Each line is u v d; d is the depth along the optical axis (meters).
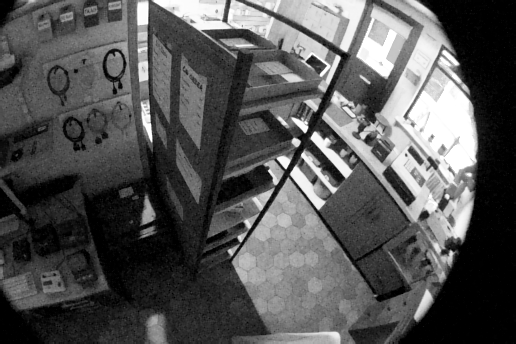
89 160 1.191
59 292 0.748
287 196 2.325
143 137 1.309
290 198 2.310
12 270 0.704
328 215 2.000
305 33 0.575
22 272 0.732
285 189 2.378
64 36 0.656
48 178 1.084
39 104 0.780
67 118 0.911
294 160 0.803
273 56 0.652
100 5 0.642
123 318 1.321
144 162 1.468
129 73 0.966
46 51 0.646
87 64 0.795
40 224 0.941
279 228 2.067
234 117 0.445
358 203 1.648
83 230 0.943
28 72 0.648
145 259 1.584
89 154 1.162
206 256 1.324
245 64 0.357
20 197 0.999
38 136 0.781
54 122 0.894
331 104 1.865
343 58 0.500
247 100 0.483
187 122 0.662
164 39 0.643
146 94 1.615
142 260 1.571
